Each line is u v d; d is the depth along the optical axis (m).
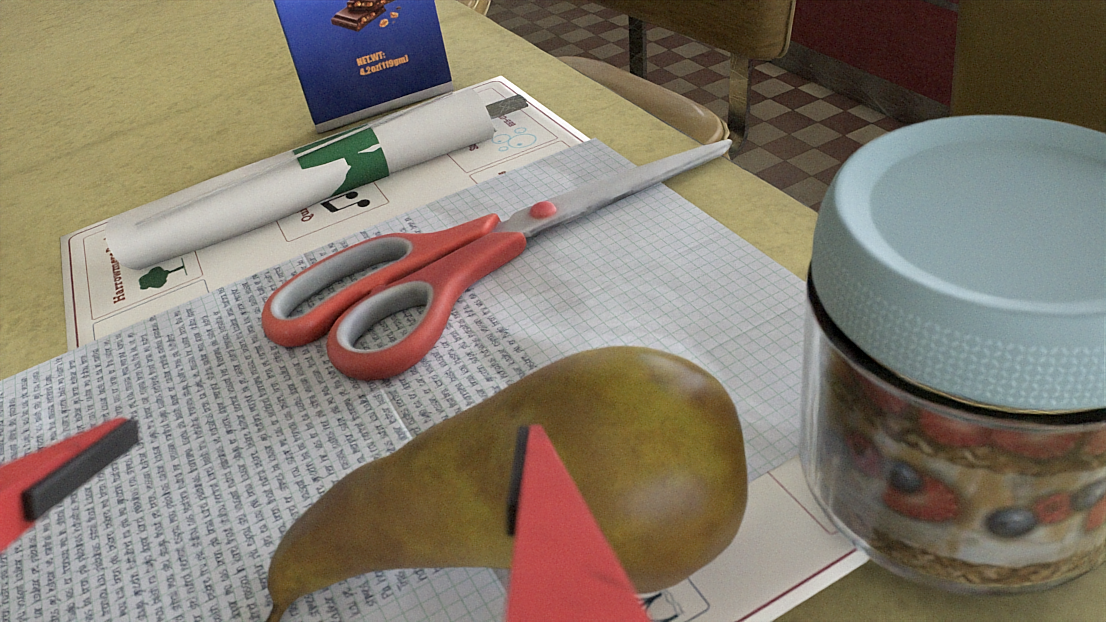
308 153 0.403
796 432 0.261
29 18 0.780
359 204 0.405
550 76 0.489
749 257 0.332
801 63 2.532
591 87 0.470
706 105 2.493
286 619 0.233
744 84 1.084
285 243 0.387
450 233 0.353
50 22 0.754
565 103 0.459
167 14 0.706
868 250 0.173
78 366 0.336
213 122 0.508
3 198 0.472
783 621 0.214
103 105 0.561
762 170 2.177
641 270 0.334
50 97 0.592
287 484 0.272
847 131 2.275
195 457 0.287
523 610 0.084
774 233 0.343
